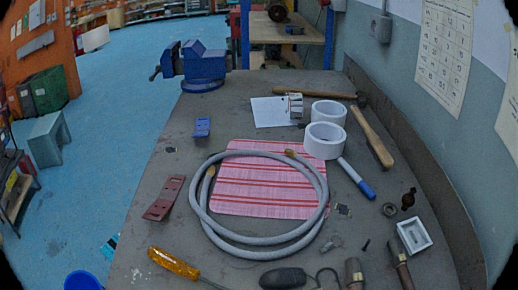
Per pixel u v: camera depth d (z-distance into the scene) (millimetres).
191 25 6708
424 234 393
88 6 7565
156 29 6738
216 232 449
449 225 379
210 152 641
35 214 1343
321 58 1586
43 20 2235
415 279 328
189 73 911
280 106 828
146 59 4246
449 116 444
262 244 419
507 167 239
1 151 1059
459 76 390
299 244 411
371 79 806
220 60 889
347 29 1070
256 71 1083
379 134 699
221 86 959
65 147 2109
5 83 2676
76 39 2603
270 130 718
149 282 350
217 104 845
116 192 1675
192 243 426
